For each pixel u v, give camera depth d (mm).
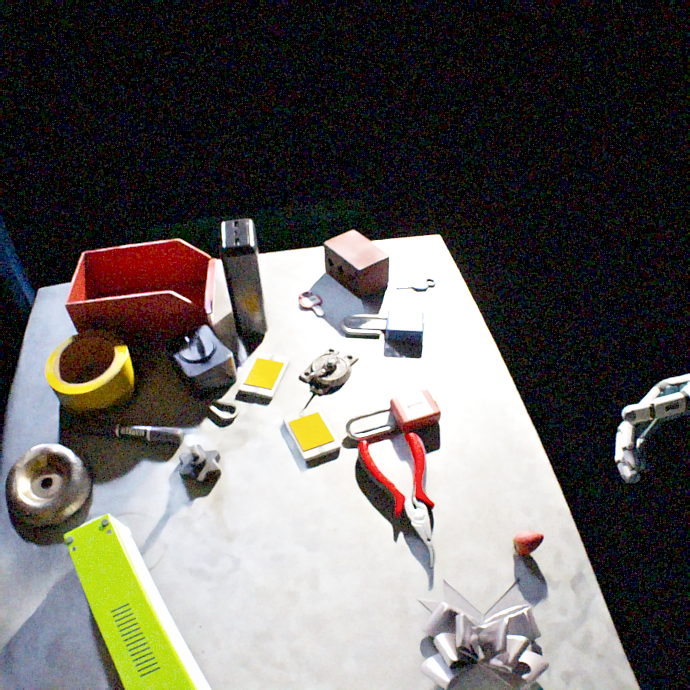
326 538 514
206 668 418
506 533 510
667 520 1296
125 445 589
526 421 603
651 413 458
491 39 4402
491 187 2448
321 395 636
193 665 403
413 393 610
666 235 2211
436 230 2206
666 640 1071
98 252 714
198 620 452
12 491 522
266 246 1386
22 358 683
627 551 1247
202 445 590
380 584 479
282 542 511
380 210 2312
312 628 449
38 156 2933
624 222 2271
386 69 3652
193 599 467
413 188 2436
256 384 638
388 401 628
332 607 463
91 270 734
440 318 719
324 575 486
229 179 2536
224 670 418
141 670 375
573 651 417
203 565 492
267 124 2975
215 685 407
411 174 2527
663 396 479
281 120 3008
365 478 560
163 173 2620
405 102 3176
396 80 3474
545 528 510
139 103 3393
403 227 2222
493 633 406
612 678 396
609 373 1670
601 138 2900
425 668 404
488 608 456
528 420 604
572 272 2020
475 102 3200
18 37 5808
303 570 490
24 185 2676
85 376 660
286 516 531
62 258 2162
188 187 2504
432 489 549
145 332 688
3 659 412
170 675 372
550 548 494
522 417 607
